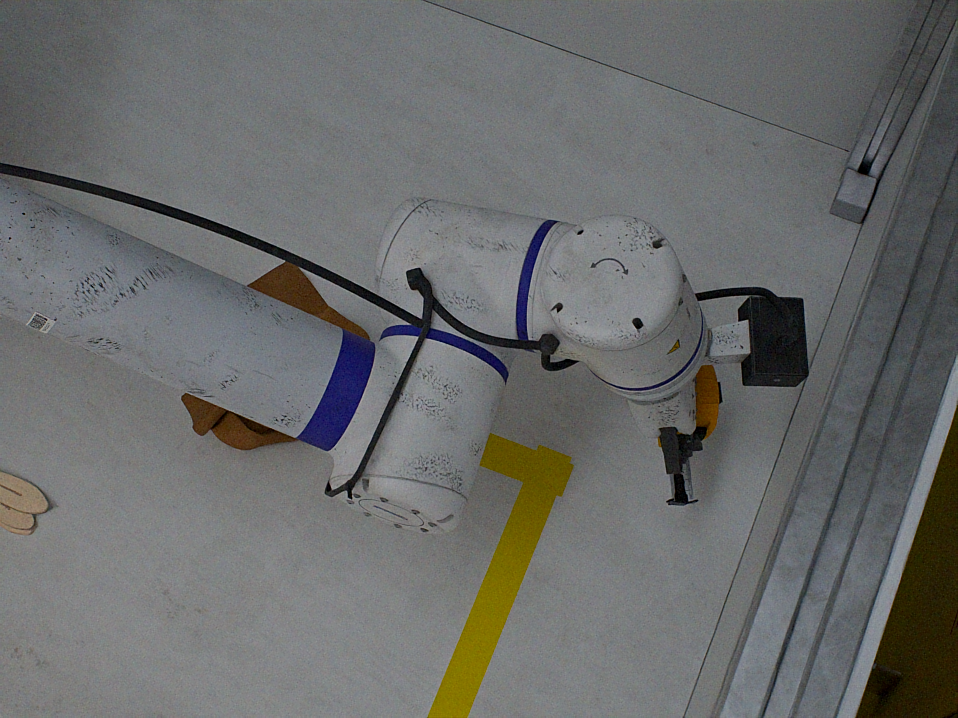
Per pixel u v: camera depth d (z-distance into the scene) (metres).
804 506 0.608
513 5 1.802
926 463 0.614
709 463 1.675
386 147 1.801
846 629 0.592
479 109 1.817
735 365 1.712
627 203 1.777
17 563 1.638
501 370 1.210
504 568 1.636
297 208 1.775
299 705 1.589
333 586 1.630
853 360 0.629
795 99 1.750
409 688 1.595
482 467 1.673
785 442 1.647
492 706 1.589
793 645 0.599
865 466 0.623
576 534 1.649
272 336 1.143
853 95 1.700
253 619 1.618
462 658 1.605
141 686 1.595
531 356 1.715
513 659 1.605
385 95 1.823
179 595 1.626
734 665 0.589
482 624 1.616
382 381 1.167
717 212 1.774
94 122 1.811
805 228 1.767
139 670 1.601
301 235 1.764
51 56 1.840
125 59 1.839
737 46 1.704
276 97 1.822
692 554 1.642
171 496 1.662
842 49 1.636
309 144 1.802
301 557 1.640
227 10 1.861
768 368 1.298
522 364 1.712
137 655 1.606
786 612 0.595
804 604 0.605
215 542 1.645
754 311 1.310
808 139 1.805
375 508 1.196
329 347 1.160
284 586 1.630
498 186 1.784
